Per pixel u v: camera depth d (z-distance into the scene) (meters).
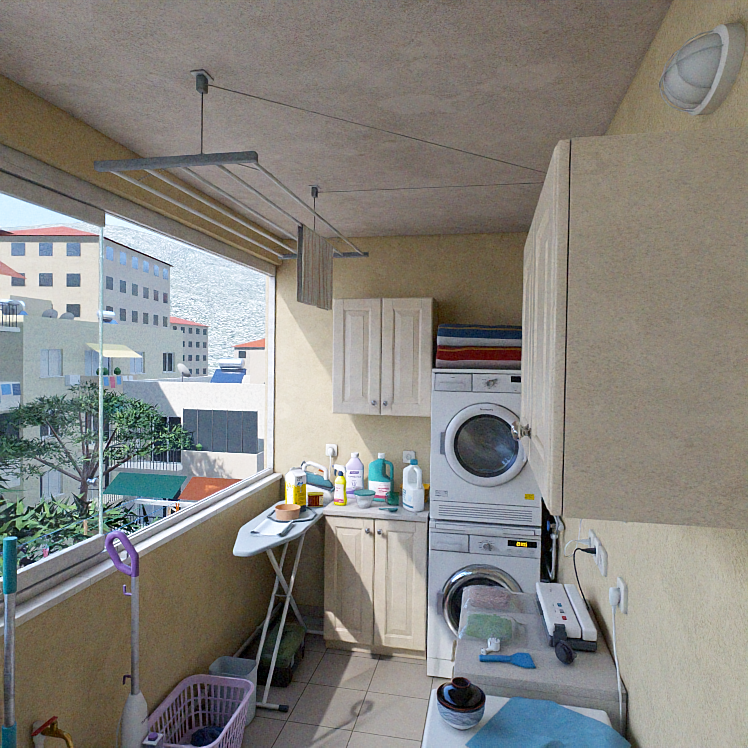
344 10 1.330
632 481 0.793
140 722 2.035
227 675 2.726
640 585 1.452
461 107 1.832
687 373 0.776
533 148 2.176
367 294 3.792
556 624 1.779
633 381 0.790
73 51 1.527
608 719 1.486
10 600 1.467
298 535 2.997
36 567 1.891
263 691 3.029
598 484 0.802
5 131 1.673
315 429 3.886
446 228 3.519
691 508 0.778
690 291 0.773
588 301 0.800
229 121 1.966
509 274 3.602
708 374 0.771
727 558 0.933
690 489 0.778
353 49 1.498
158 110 1.886
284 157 2.312
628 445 0.793
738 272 0.760
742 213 0.758
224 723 2.741
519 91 1.718
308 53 1.520
